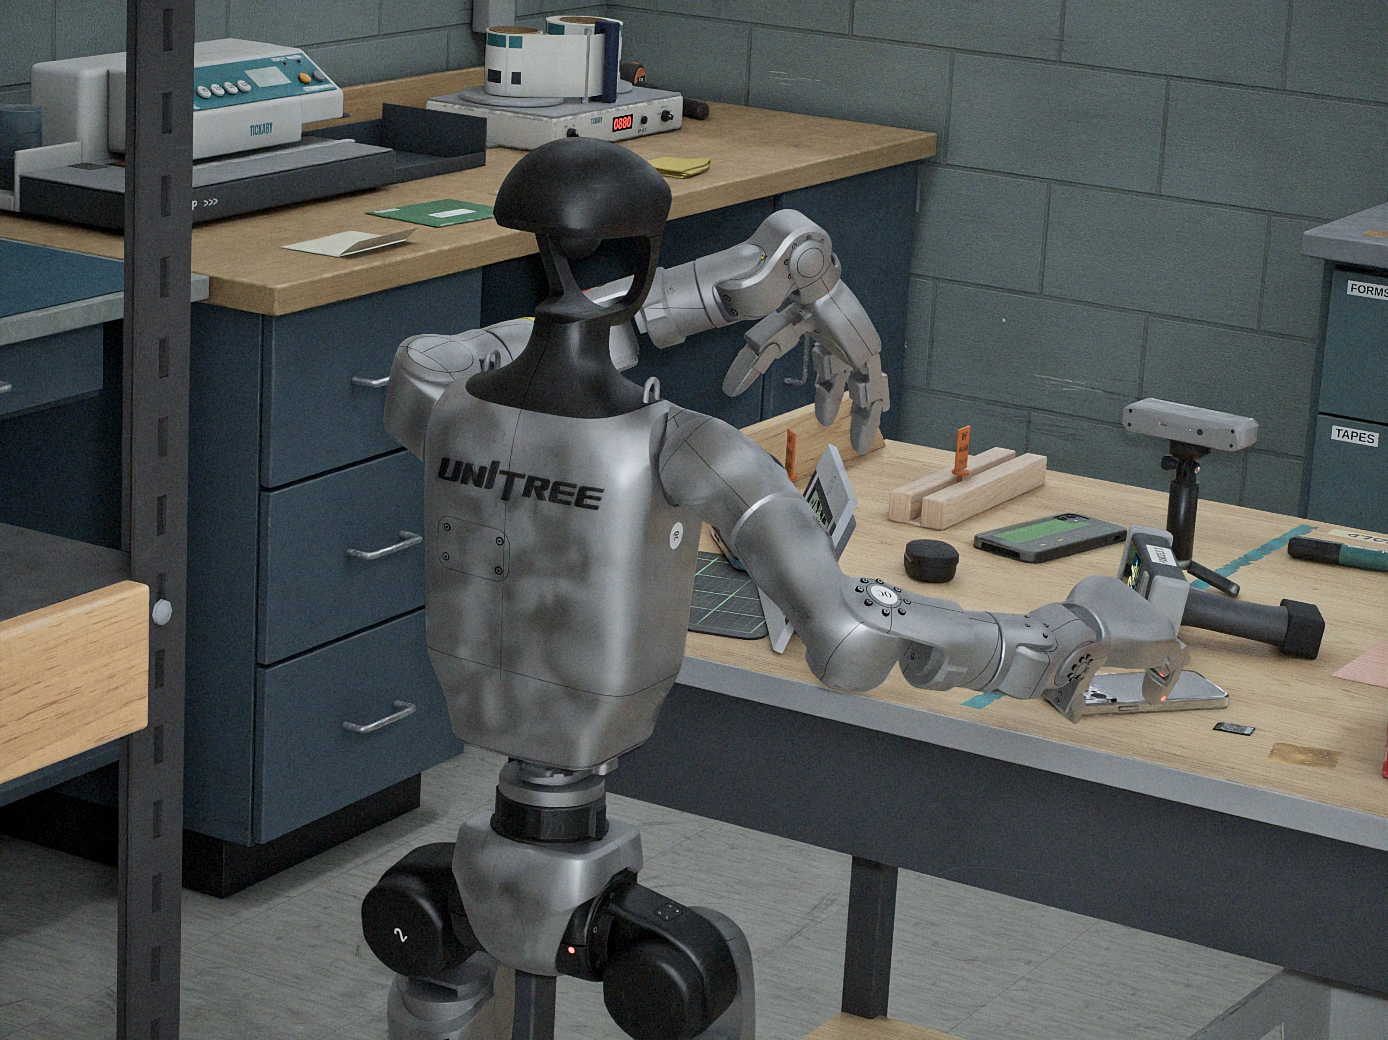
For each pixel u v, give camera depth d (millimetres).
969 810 2810
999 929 4599
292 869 4669
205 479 4403
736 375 2857
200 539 4428
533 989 3074
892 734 2833
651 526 2571
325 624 4518
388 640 4656
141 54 1515
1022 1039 4249
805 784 2888
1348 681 2901
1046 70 5704
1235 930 2707
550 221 2530
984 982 4419
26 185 4572
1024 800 2781
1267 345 5600
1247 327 5612
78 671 1536
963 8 5759
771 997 4333
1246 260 5589
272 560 4388
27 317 4008
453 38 5718
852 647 2436
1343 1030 3261
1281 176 5528
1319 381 4906
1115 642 2593
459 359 2687
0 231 4499
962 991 4386
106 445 4478
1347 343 4851
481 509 2609
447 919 2762
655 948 2662
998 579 3146
